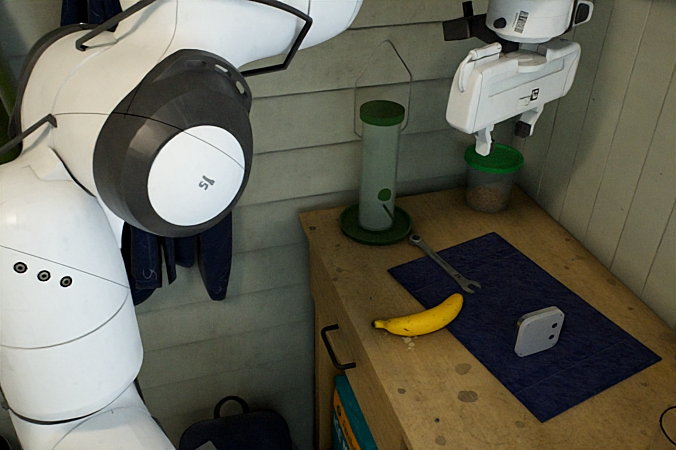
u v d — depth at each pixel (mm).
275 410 1690
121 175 378
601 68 1124
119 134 377
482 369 975
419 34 1232
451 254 1210
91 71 417
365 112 1137
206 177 394
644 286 1109
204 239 1212
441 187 1453
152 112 377
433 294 1112
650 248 1078
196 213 408
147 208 389
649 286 1095
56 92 426
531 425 889
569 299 1107
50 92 431
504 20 693
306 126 1262
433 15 1211
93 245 444
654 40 1000
